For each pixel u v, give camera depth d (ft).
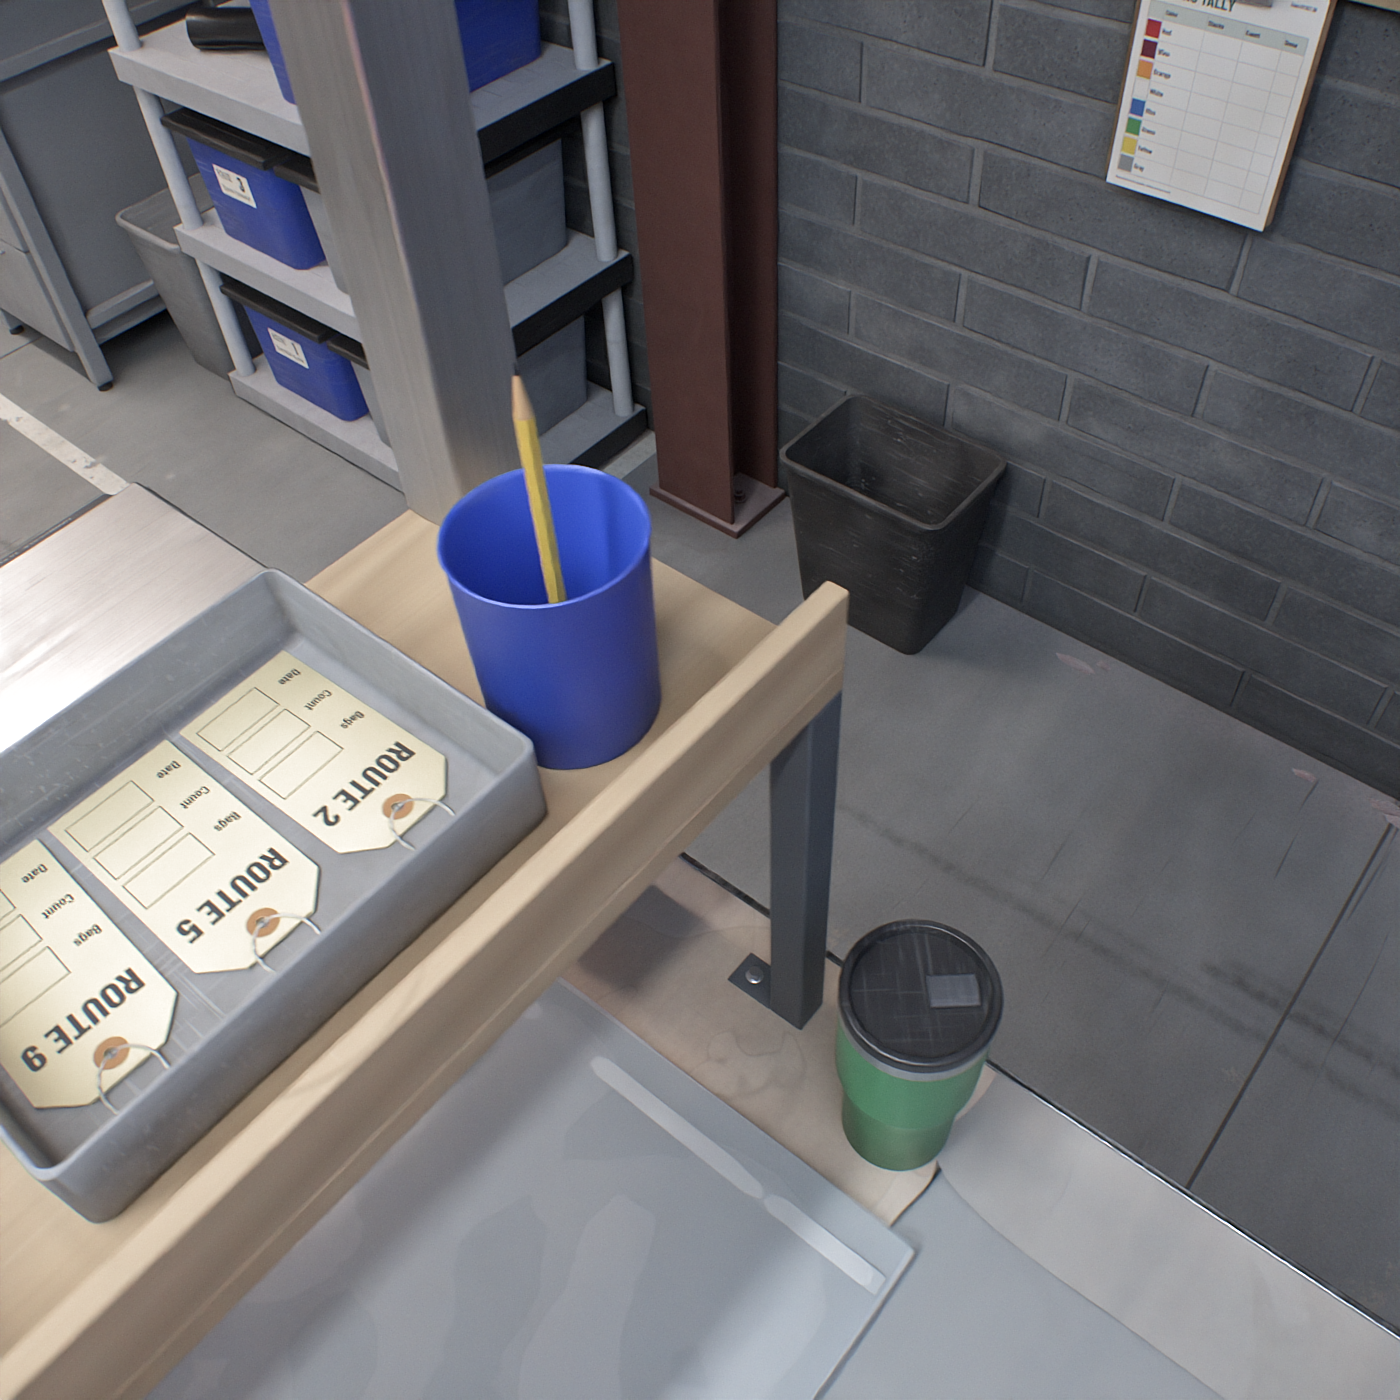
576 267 7.685
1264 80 4.679
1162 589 6.705
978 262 6.186
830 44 5.954
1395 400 5.224
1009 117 5.589
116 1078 1.435
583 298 7.623
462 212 1.683
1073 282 5.905
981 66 5.533
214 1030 1.329
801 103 6.282
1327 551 5.895
